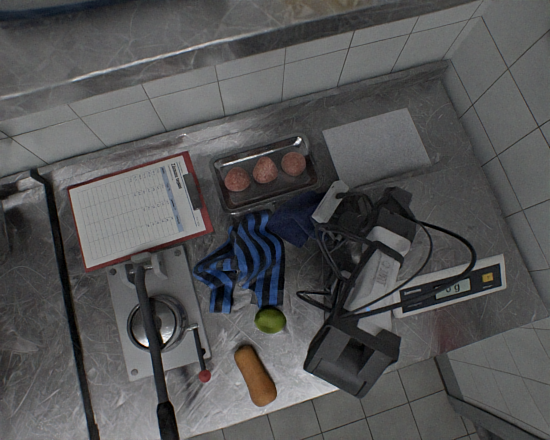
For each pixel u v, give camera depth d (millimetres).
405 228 628
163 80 758
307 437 1599
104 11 326
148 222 923
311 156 953
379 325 501
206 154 972
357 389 516
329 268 903
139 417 819
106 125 845
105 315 871
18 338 855
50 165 895
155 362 748
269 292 865
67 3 315
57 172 907
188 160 964
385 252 578
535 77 775
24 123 750
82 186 943
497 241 842
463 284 849
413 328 873
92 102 755
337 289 664
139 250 906
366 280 546
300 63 840
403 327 873
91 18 324
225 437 1594
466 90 987
